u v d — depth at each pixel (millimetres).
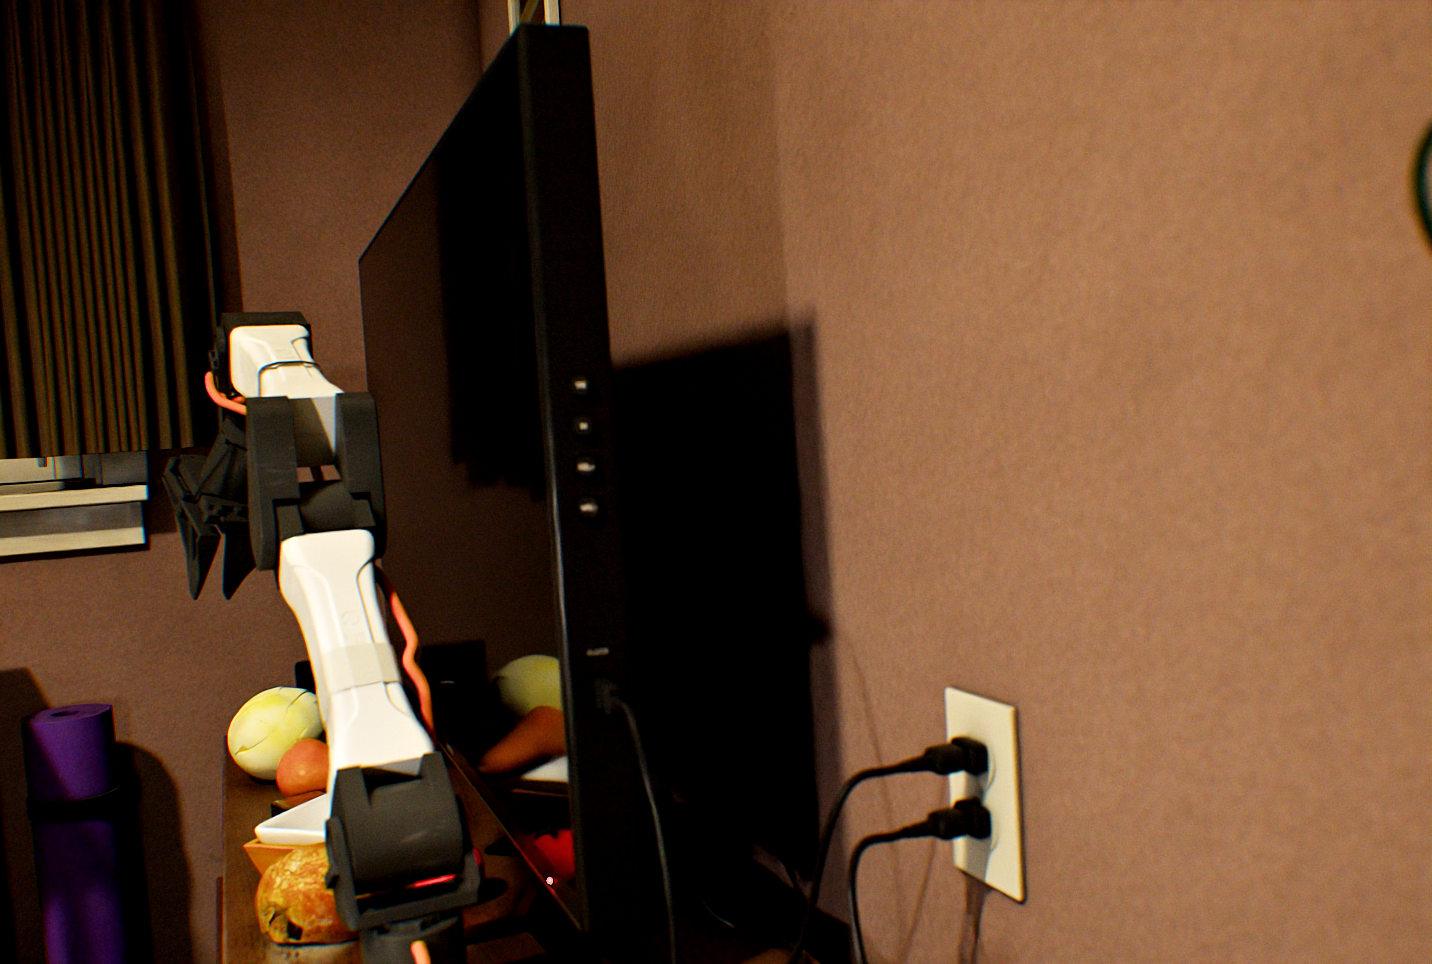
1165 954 603
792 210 927
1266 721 532
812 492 934
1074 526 646
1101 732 638
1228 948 562
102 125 1616
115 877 1595
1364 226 466
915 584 803
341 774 747
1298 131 491
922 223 760
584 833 766
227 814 1274
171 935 1763
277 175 1793
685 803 1265
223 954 915
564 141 751
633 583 1370
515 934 881
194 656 1767
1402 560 462
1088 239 617
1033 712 692
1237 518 539
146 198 1631
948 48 718
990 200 692
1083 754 653
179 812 1764
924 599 794
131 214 1629
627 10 1239
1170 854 595
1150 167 571
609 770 771
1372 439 471
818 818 969
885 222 801
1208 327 546
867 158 816
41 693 1696
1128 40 578
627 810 775
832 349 885
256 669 1798
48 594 1697
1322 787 506
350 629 827
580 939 903
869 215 820
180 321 1652
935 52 731
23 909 1692
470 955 849
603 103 1336
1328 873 506
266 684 1804
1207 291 545
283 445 881
